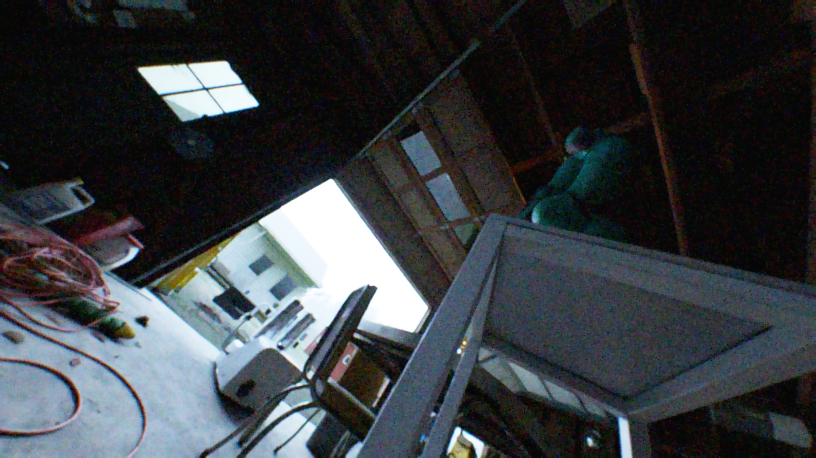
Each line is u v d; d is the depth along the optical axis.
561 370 0.484
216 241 1.953
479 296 0.258
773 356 0.215
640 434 0.383
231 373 1.313
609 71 2.081
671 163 1.413
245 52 2.444
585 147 0.672
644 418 0.385
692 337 0.281
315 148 2.915
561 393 3.692
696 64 1.831
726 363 0.259
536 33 2.036
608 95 2.242
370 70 2.862
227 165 2.195
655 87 1.260
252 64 2.474
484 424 0.948
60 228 1.265
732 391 0.261
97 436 0.535
